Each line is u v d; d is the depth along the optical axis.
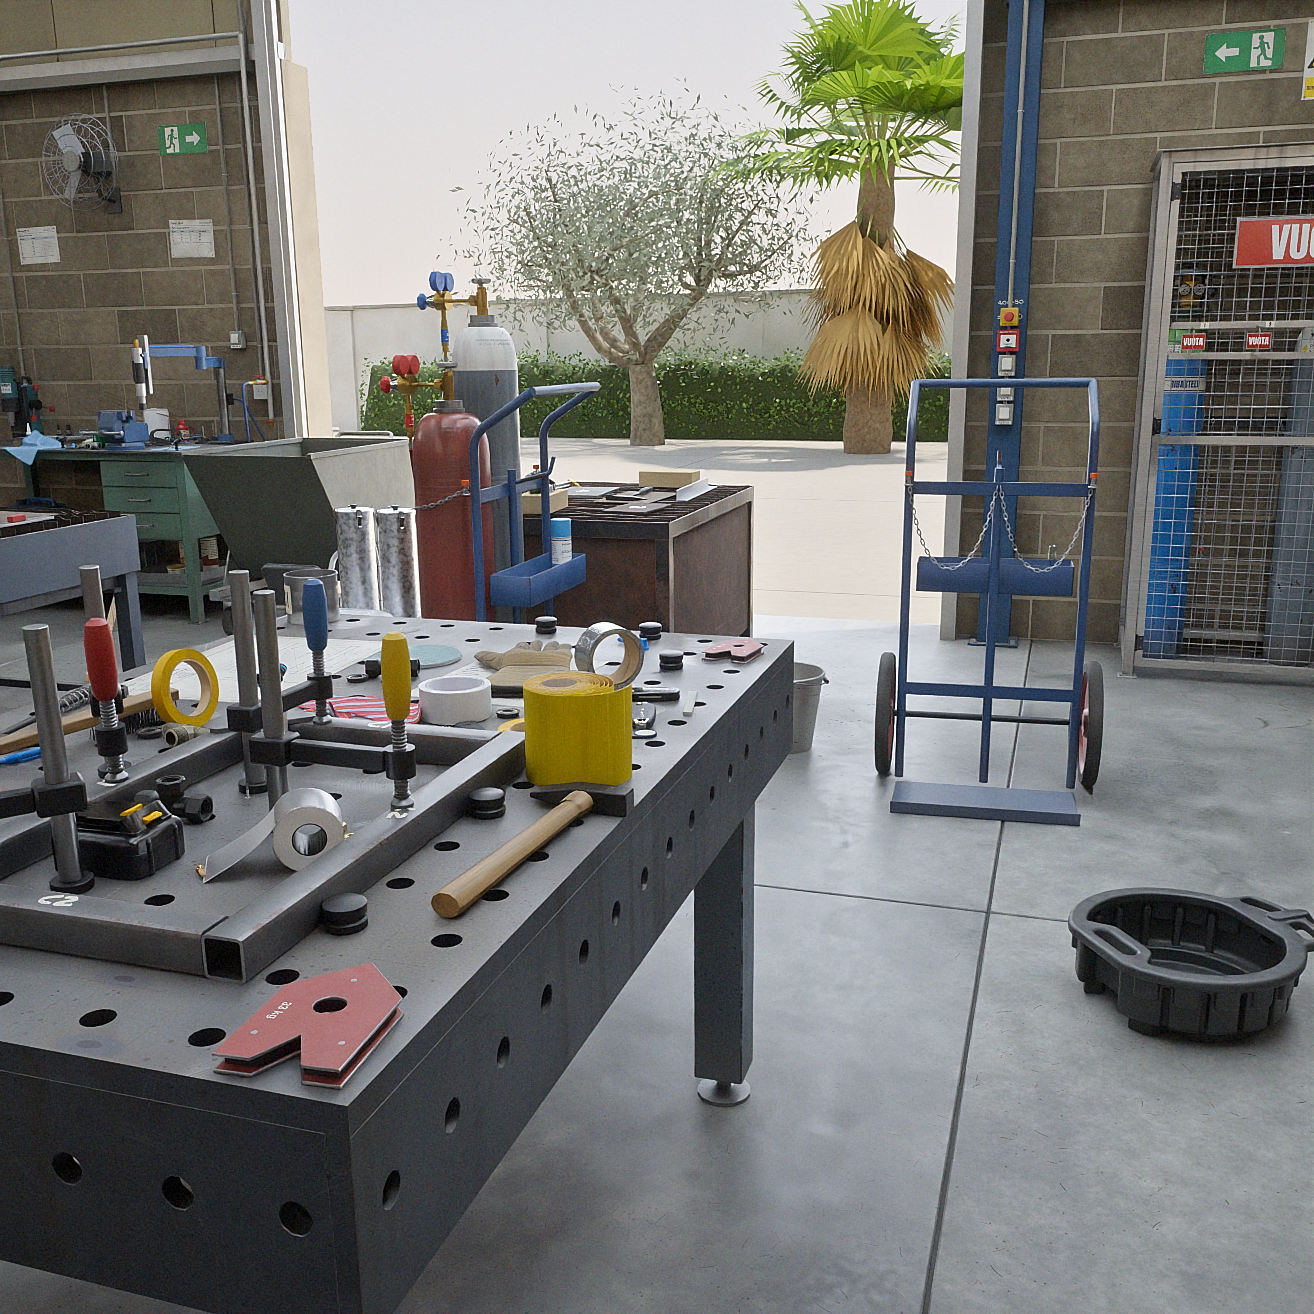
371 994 1.002
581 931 1.310
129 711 1.742
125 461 6.538
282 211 6.683
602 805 1.424
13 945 1.128
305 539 6.127
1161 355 5.038
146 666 2.130
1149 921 2.893
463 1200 1.075
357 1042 0.933
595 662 2.119
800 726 4.374
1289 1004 2.602
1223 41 5.269
